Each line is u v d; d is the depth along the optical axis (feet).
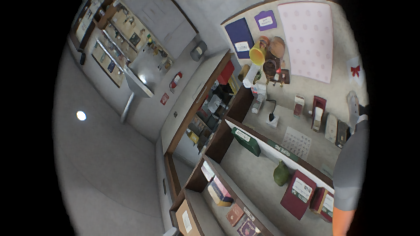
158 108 7.305
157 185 4.510
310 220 0.633
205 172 2.005
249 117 2.570
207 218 1.727
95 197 1.022
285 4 0.525
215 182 1.740
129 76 4.319
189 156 10.302
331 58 0.364
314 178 0.662
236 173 2.131
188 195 1.976
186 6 4.498
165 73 6.877
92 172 1.348
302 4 0.337
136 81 4.672
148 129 7.187
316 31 0.393
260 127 2.212
